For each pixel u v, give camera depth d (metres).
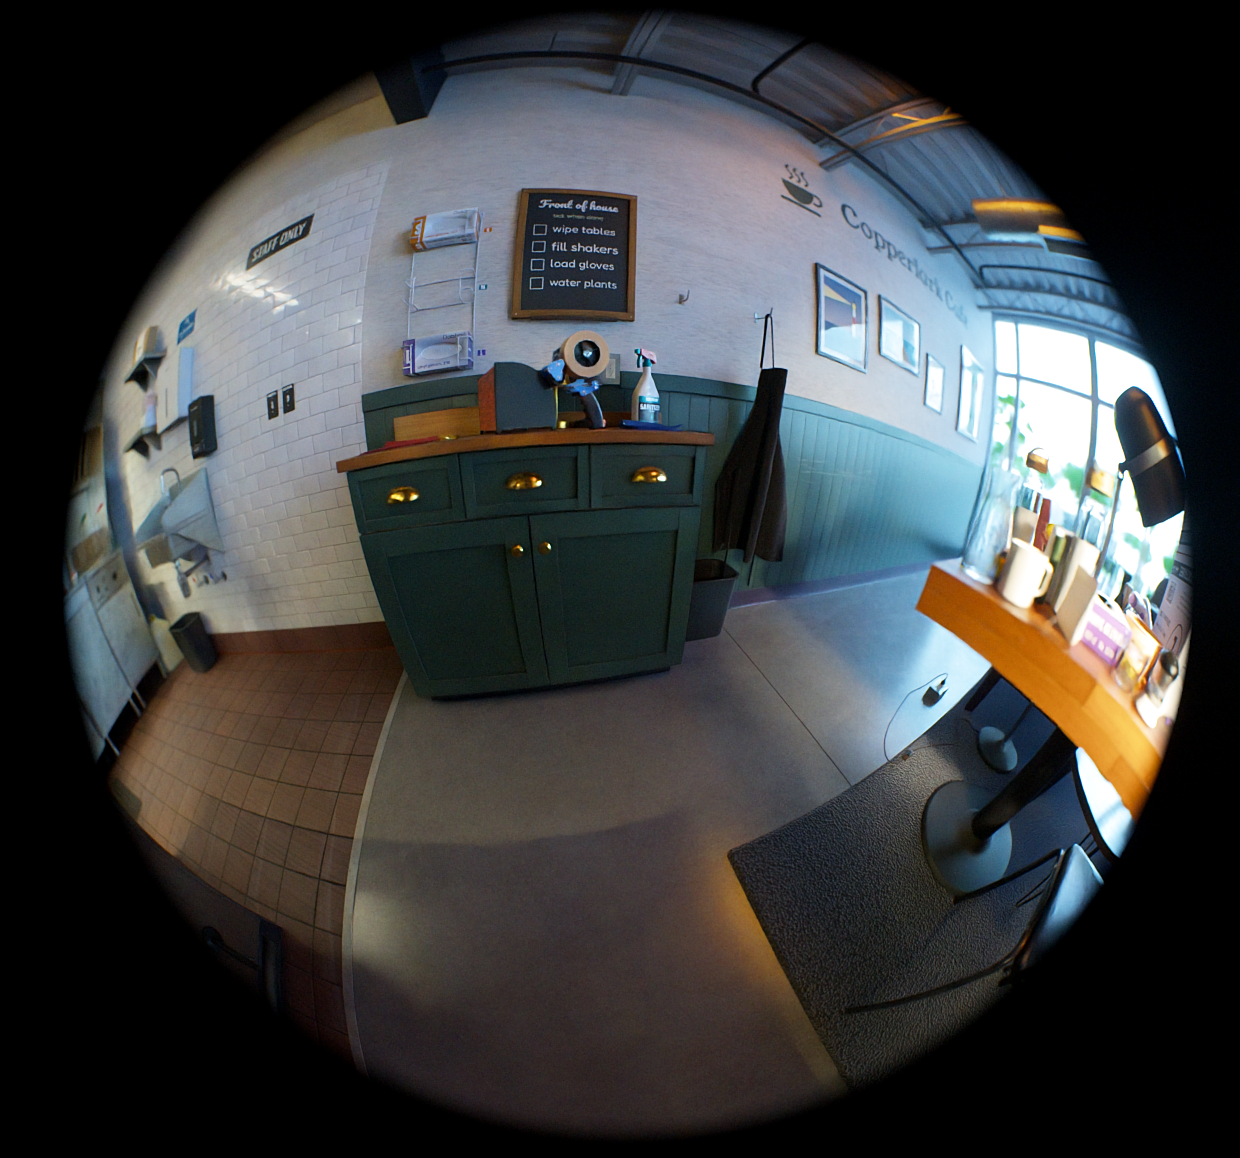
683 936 0.449
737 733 1.009
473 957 0.352
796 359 1.212
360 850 0.509
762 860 0.601
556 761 0.908
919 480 1.775
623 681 1.244
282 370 0.662
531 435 0.725
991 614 0.316
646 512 0.913
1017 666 0.259
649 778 0.866
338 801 0.615
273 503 0.868
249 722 0.707
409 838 0.595
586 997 0.306
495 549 0.852
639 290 0.957
